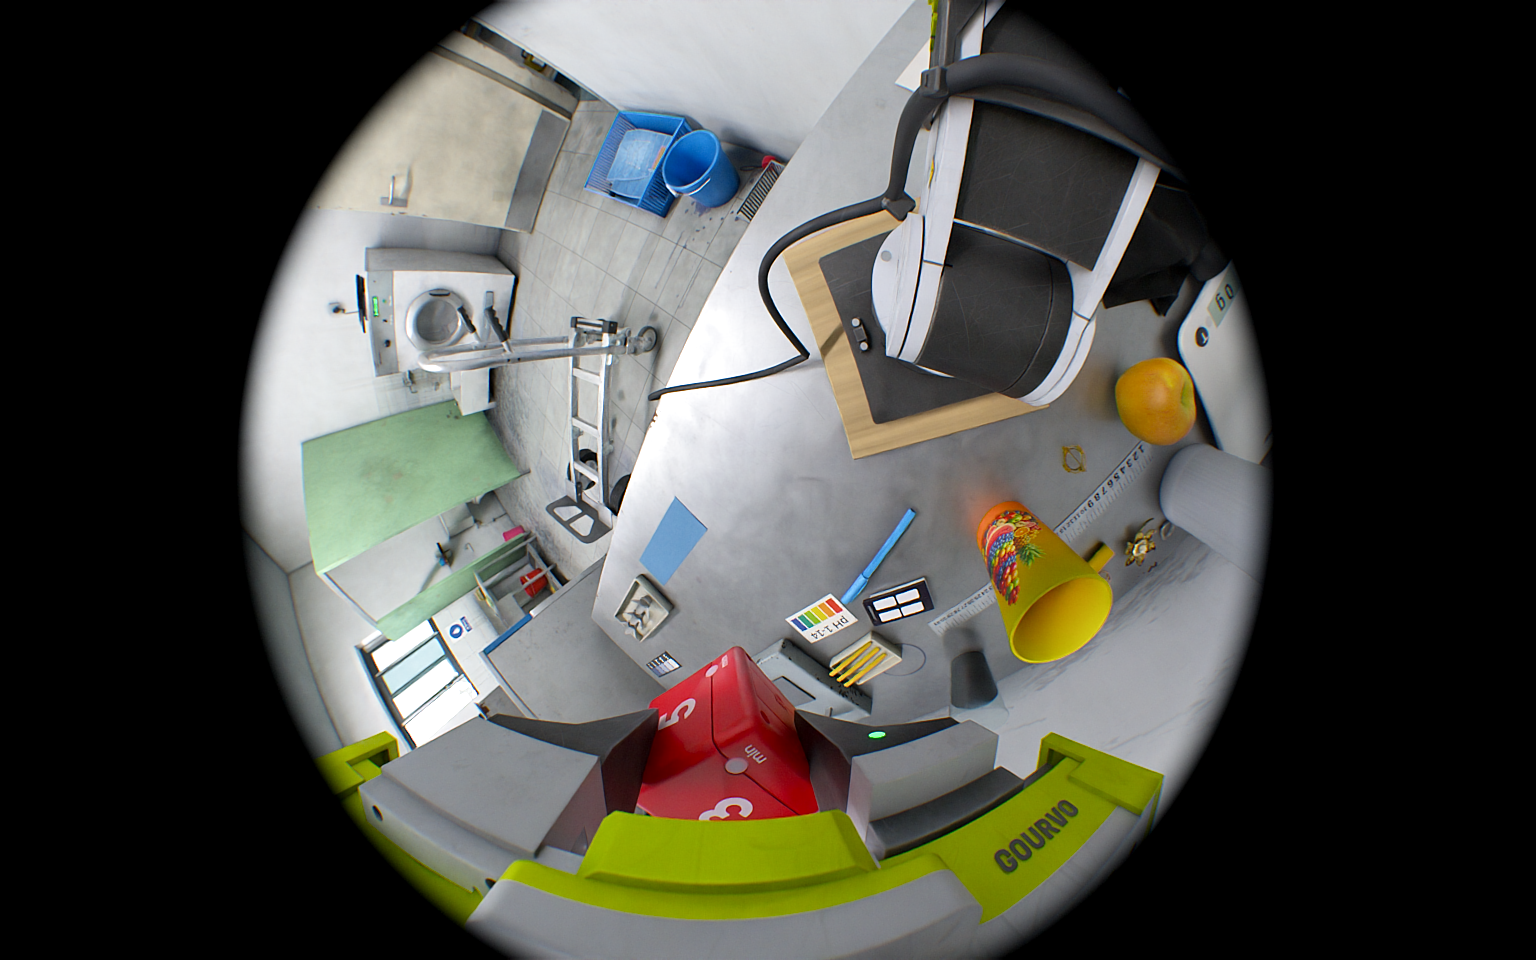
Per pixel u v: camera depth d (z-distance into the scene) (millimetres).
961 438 215
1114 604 172
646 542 427
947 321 69
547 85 638
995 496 215
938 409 208
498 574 2475
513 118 659
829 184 181
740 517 337
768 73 334
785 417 276
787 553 328
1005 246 53
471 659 1724
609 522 1418
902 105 123
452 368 494
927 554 262
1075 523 181
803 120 471
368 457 1112
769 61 294
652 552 427
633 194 910
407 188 481
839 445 264
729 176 779
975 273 58
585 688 596
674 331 1209
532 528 2692
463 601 2005
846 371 229
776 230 214
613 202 1072
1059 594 145
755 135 654
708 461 329
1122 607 160
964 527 237
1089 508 170
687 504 364
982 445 209
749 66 326
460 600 1987
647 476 377
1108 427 144
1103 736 102
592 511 1491
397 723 902
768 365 265
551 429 1868
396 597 1470
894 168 60
